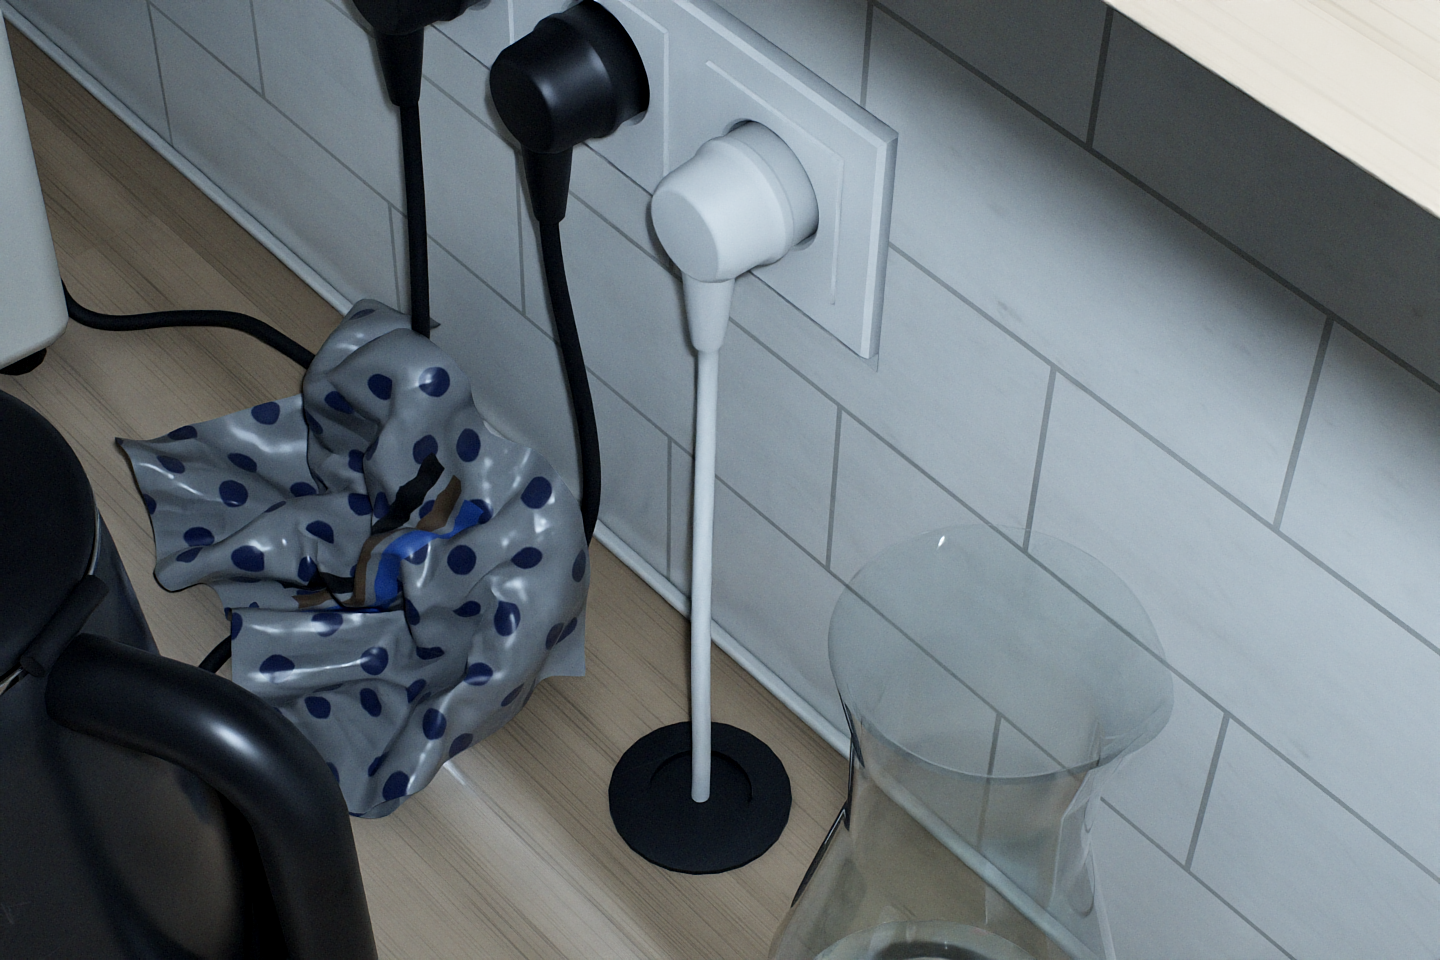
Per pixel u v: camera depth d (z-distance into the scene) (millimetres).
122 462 989
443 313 985
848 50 715
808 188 755
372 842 882
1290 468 663
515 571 879
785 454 848
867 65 712
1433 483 627
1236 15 265
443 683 900
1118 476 719
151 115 1100
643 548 957
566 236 885
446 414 894
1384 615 664
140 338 1031
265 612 915
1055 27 647
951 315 741
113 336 1032
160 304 1043
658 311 863
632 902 869
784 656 917
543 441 975
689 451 895
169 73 1065
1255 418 664
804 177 754
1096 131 655
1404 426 625
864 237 748
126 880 728
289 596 940
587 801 895
